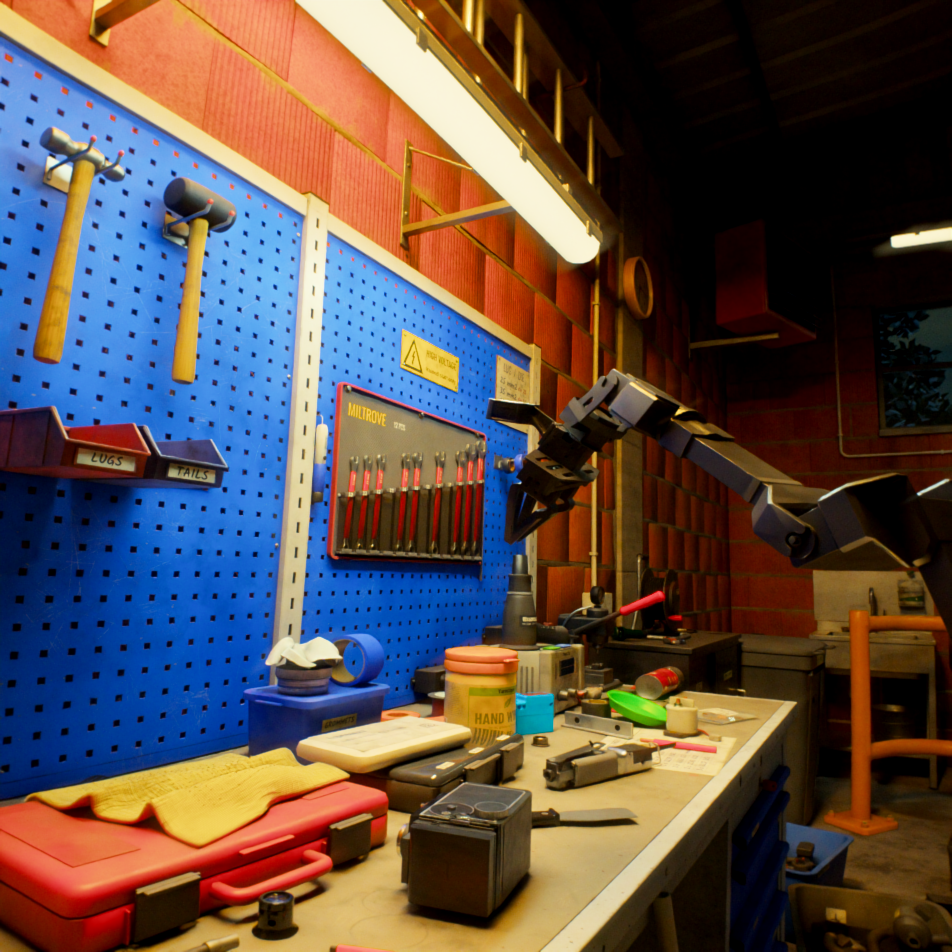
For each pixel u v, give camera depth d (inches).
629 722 58.47
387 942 22.43
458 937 22.91
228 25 50.98
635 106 131.59
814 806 138.71
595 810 35.23
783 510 19.08
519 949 22.20
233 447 47.40
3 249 35.33
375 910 24.68
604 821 34.66
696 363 174.35
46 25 39.27
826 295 195.45
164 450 40.59
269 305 50.87
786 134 199.39
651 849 31.09
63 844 23.67
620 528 118.24
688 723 53.49
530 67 91.70
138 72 44.38
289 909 22.78
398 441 63.17
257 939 22.23
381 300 62.31
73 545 37.91
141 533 41.37
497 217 86.36
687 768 44.77
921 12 158.14
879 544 16.88
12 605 35.04
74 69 38.38
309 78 58.58
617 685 76.07
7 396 35.33
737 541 197.02
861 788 126.71
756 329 159.50
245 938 22.25
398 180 68.73
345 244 58.49
